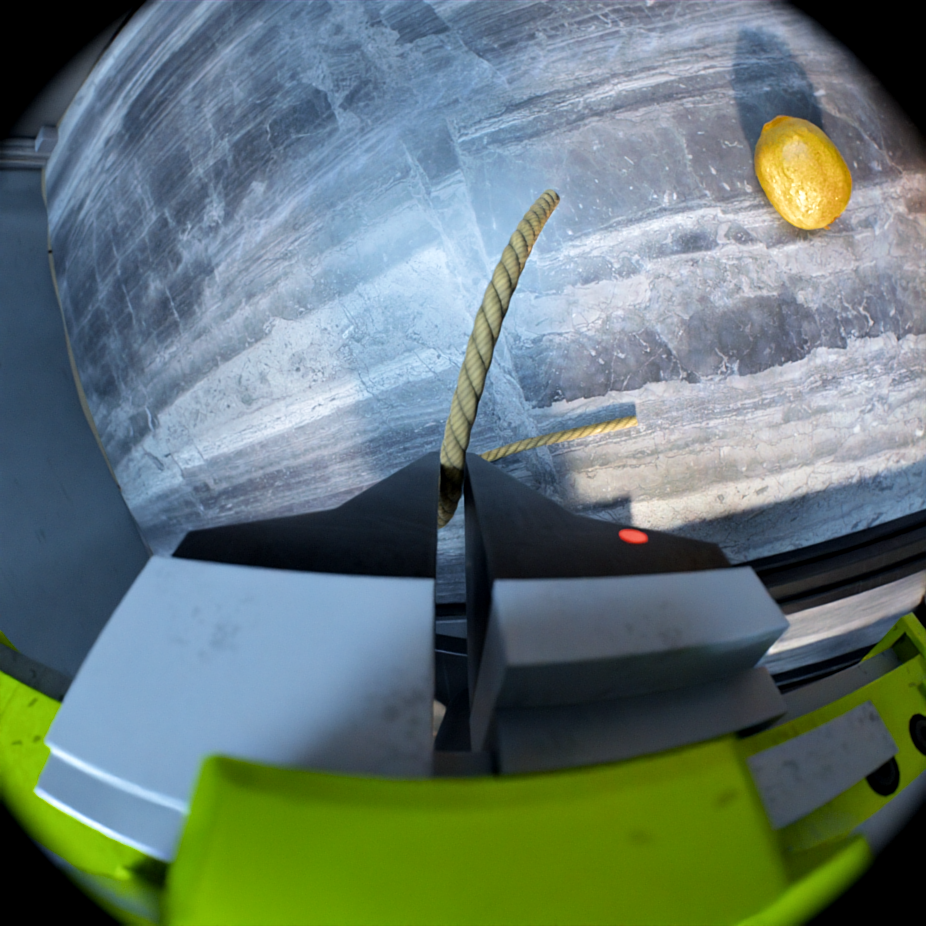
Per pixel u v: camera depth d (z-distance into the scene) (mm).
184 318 263
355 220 201
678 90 126
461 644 242
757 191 137
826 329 150
